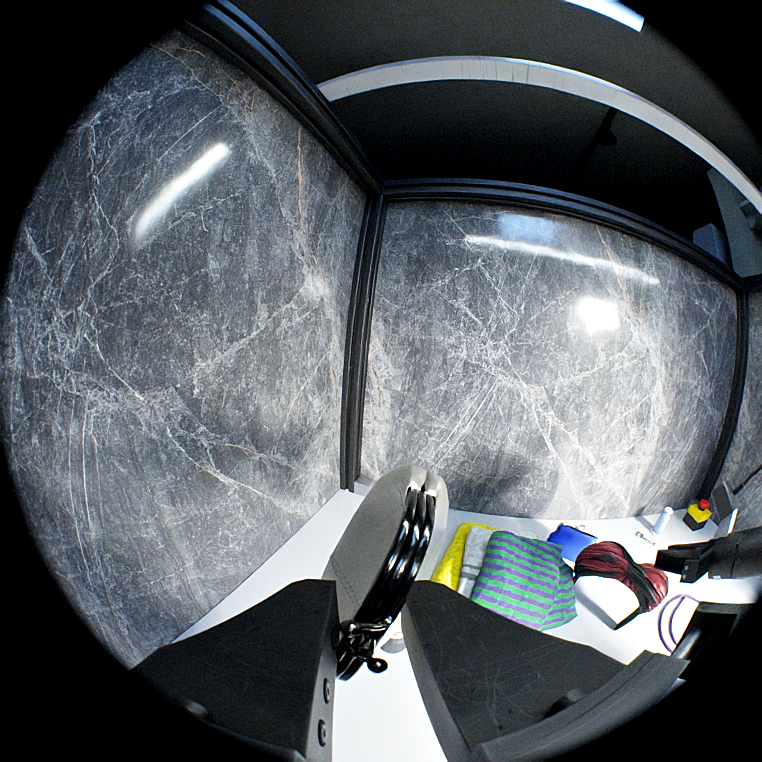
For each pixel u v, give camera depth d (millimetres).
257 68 84
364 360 519
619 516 403
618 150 686
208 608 131
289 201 262
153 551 97
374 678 115
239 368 248
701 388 315
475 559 299
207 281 183
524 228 420
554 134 821
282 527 330
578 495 435
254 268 242
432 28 279
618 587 201
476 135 1039
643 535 308
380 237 485
